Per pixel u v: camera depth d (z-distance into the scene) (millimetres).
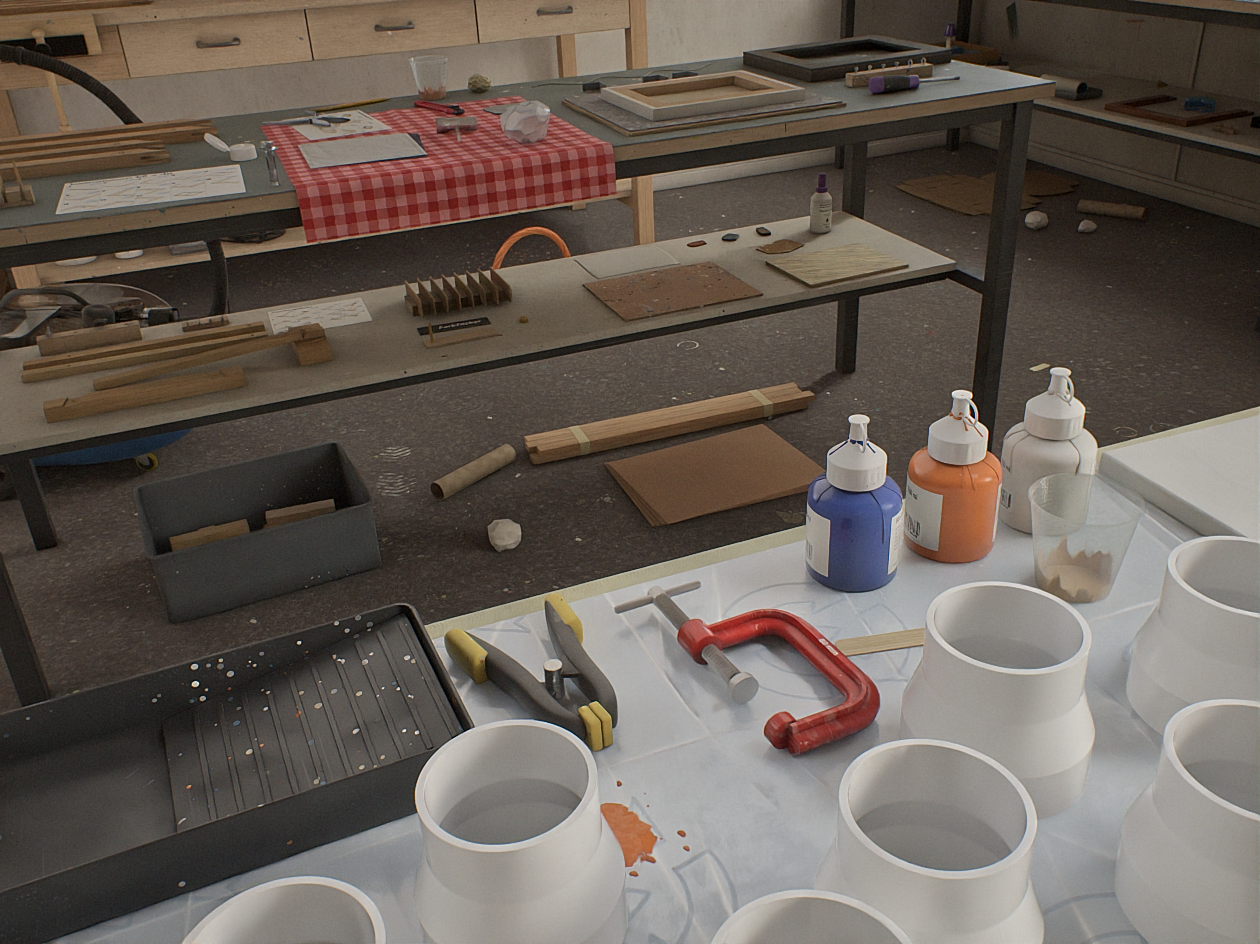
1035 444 909
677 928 615
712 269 2483
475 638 812
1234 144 3210
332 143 1992
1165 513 956
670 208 4456
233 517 2428
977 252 3816
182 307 3706
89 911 627
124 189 1777
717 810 687
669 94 2199
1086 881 630
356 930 531
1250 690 685
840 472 846
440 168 1806
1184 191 4130
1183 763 617
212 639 2107
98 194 1756
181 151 1999
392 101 2324
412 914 631
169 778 726
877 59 2329
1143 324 3205
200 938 506
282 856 665
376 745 708
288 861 669
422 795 570
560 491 2530
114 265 3387
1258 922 551
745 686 762
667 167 1989
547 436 2696
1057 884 629
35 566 2360
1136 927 601
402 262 4017
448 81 4200
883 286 2453
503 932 556
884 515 846
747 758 725
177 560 2099
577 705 776
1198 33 3945
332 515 2187
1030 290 3482
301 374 2091
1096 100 3784
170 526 2378
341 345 2207
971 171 4710
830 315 3383
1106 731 732
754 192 4598
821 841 663
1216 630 684
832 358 3104
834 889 565
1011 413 2762
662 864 652
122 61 3113
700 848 661
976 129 5087
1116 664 789
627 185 3927
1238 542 739
